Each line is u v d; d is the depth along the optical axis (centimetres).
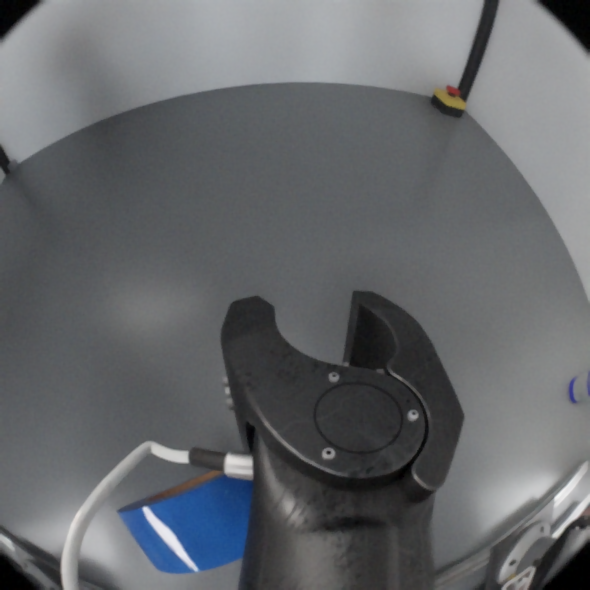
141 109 50.2
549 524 13.3
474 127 52.7
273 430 7.3
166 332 28.0
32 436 20.6
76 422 22.7
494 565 12.7
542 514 14.7
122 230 33.7
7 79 20.4
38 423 21.6
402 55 46.5
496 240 35.3
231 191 36.6
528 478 19.9
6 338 25.7
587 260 31.0
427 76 51.7
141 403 24.6
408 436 6.9
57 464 19.9
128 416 23.8
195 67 45.9
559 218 37.4
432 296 30.7
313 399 8.3
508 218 37.9
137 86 45.5
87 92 40.6
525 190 42.9
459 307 30.2
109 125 48.0
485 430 23.7
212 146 41.4
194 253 32.2
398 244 33.6
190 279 30.7
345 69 51.7
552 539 9.0
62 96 37.6
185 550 9.3
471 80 47.9
